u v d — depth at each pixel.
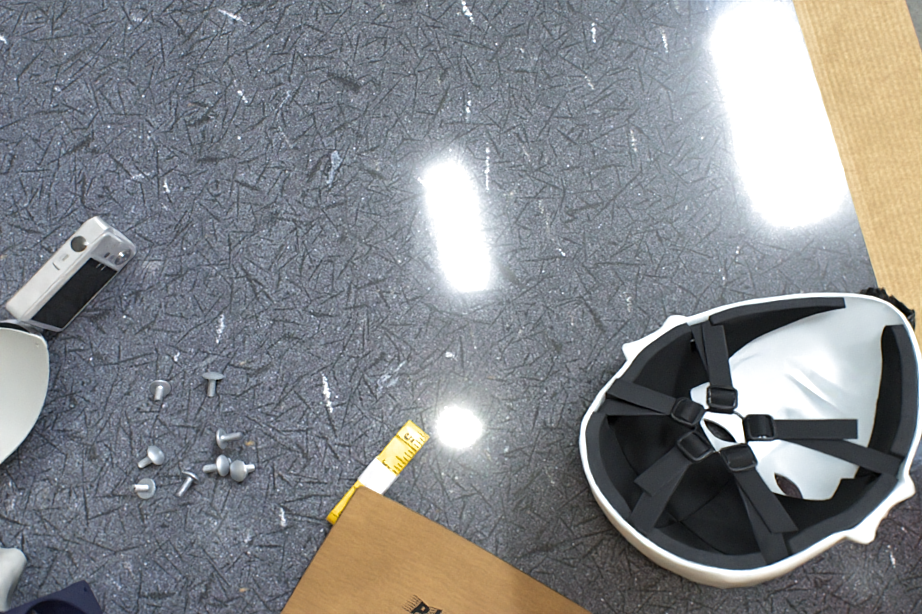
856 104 0.668
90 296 0.629
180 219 0.650
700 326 0.597
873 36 0.672
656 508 0.504
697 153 0.661
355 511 0.584
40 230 0.648
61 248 0.583
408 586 0.597
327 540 0.586
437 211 0.652
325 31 0.676
